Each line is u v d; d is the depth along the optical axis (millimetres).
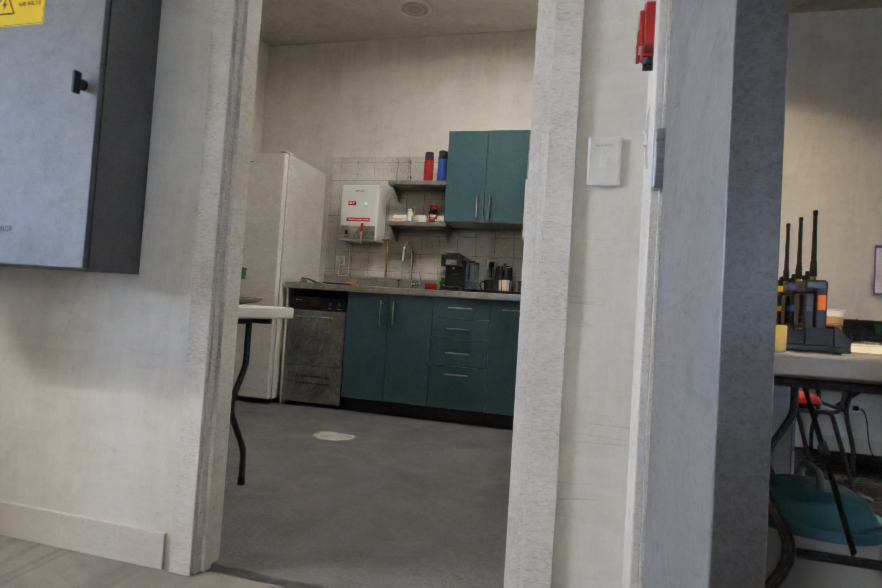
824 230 3810
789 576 1404
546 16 1494
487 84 4461
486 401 3729
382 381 3921
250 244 4142
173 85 1650
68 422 1684
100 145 1496
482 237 4399
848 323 3423
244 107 1631
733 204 462
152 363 1619
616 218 1313
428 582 1589
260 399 4242
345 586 1537
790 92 3906
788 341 1064
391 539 1864
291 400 4110
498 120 4423
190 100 1632
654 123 945
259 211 4137
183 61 1645
